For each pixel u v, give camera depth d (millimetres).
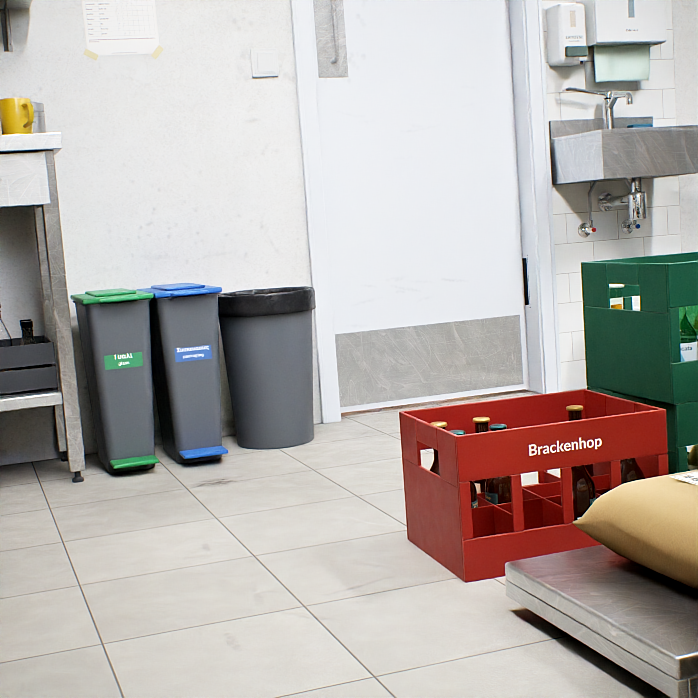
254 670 1618
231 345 3210
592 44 3693
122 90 3297
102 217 3308
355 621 1786
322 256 3528
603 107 3774
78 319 3183
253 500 2631
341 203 3625
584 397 2289
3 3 3101
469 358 3820
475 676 1541
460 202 3763
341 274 3645
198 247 3409
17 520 2604
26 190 2854
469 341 3814
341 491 2657
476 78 3745
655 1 3729
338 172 3613
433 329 3767
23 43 3196
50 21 3215
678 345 2043
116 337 2988
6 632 1853
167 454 3258
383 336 3710
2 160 2829
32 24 3200
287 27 3444
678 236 3967
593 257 3861
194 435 3094
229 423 3487
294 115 3474
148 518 2534
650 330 2095
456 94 3726
